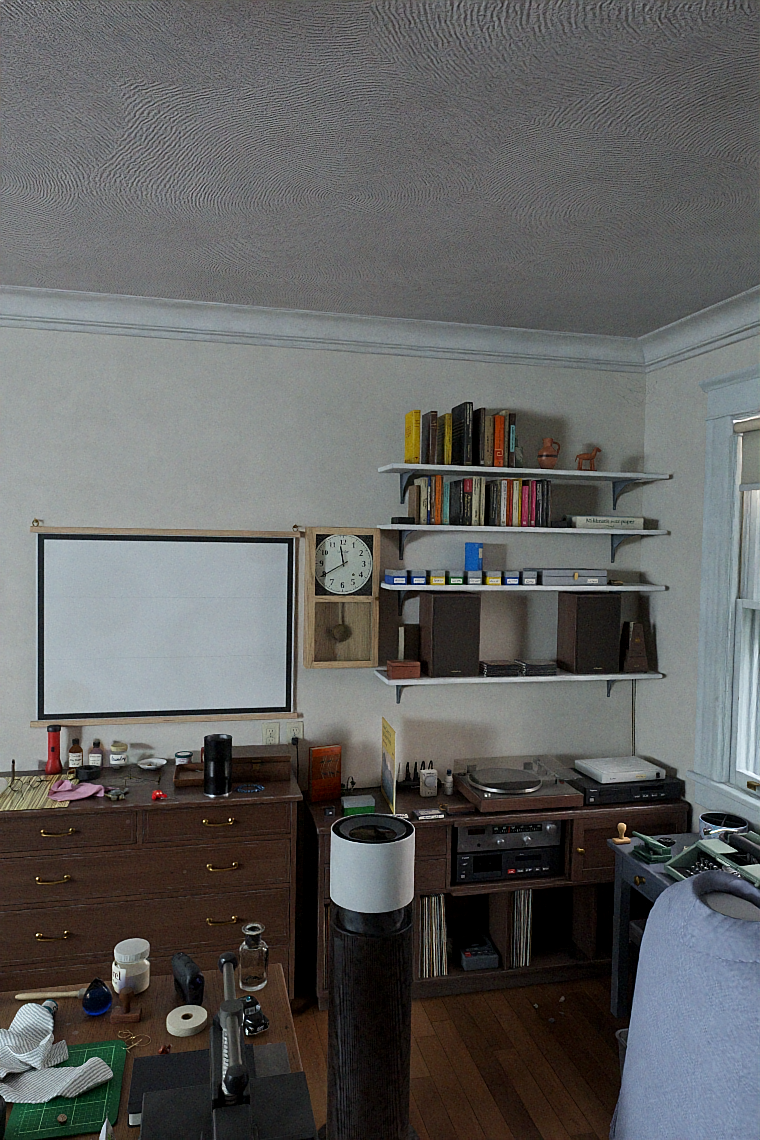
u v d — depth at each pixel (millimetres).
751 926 1052
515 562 3545
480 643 3525
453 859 3128
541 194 2055
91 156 1894
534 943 3357
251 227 2315
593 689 3663
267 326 3212
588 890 3257
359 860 2165
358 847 2165
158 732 3225
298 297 2991
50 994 1690
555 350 3505
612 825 3180
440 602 3232
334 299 3007
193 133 1775
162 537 3177
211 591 3231
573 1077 2664
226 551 3238
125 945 1739
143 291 2953
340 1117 2219
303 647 3340
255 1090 1237
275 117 1700
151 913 2779
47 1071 1451
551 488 3568
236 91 1603
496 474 3359
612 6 1326
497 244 2412
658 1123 1111
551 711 3620
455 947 3247
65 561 3098
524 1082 2635
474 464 3301
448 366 3432
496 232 2317
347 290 2894
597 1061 2748
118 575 3146
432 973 3108
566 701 3634
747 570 3083
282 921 2887
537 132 1742
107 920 2746
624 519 3431
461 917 3527
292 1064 1497
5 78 1572
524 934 3174
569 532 3318
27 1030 1568
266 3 1335
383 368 3367
